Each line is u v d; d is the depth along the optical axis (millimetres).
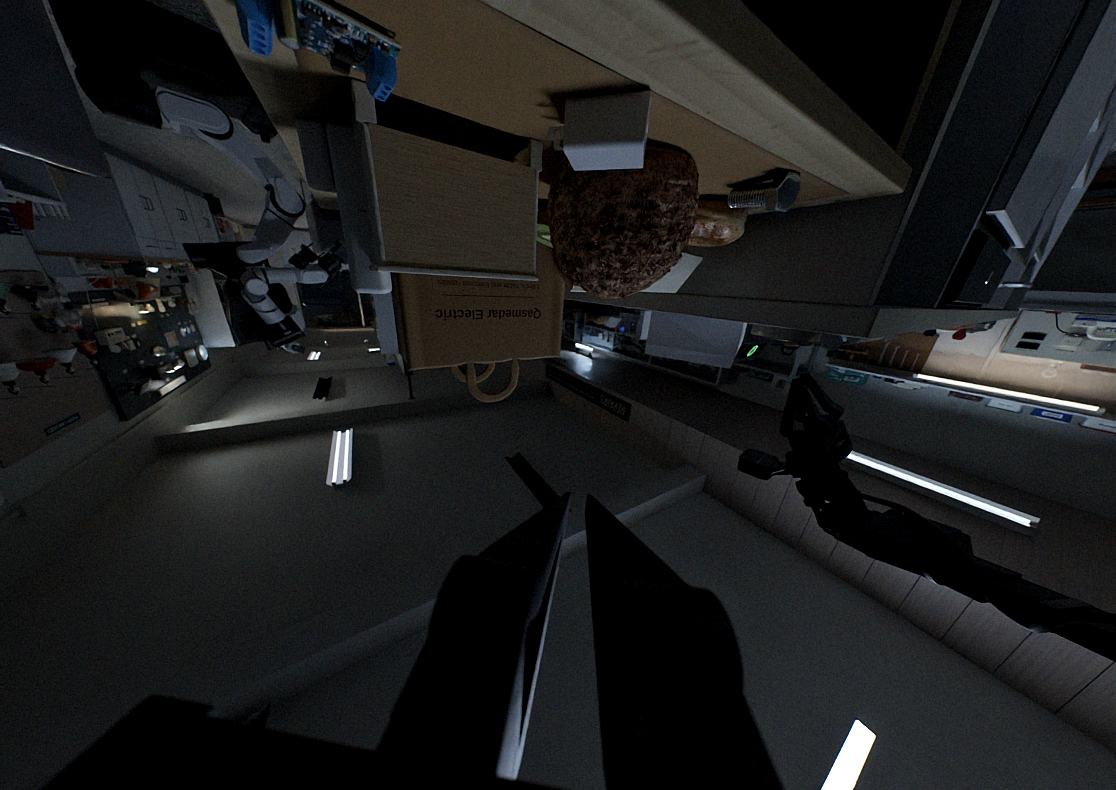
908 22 223
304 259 1950
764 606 2059
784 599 2114
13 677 1506
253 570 2102
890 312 302
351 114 169
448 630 60
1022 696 1659
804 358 3550
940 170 423
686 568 2307
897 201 264
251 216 5771
